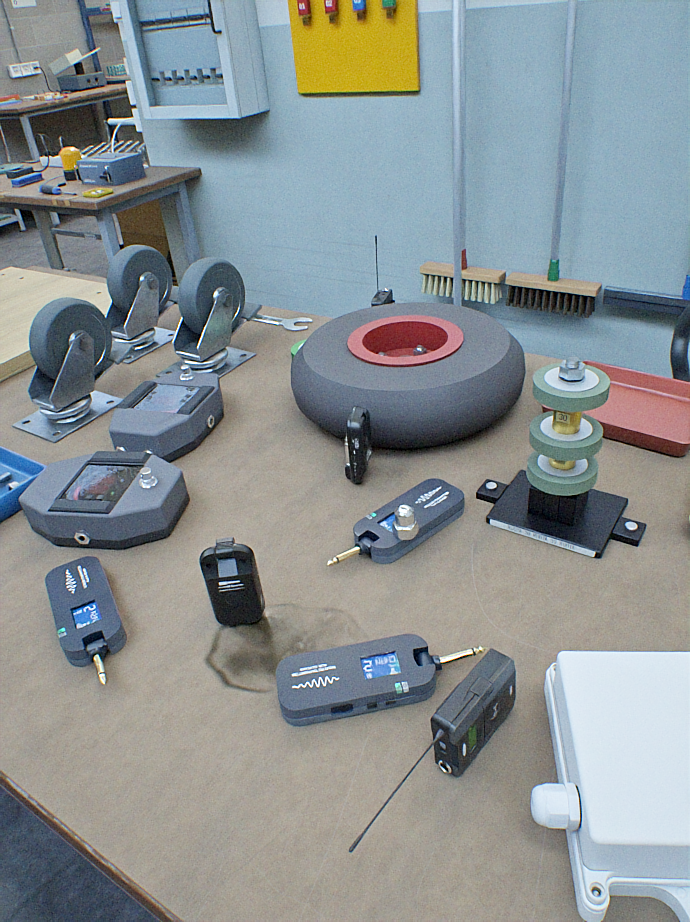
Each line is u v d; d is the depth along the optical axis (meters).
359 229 2.378
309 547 0.584
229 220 2.690
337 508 0.626
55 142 5.663
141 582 0.566
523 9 1.744
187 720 0.451
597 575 0.528
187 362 0.871
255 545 0.593
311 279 2.616
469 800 0.390
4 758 0.437
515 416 0.731
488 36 1.825
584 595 0.512
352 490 0.646
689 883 0.327
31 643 0.519
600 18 1.661
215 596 0.494
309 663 0.460
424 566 0.553
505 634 0.488
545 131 1.873
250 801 0.401
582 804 0.337
